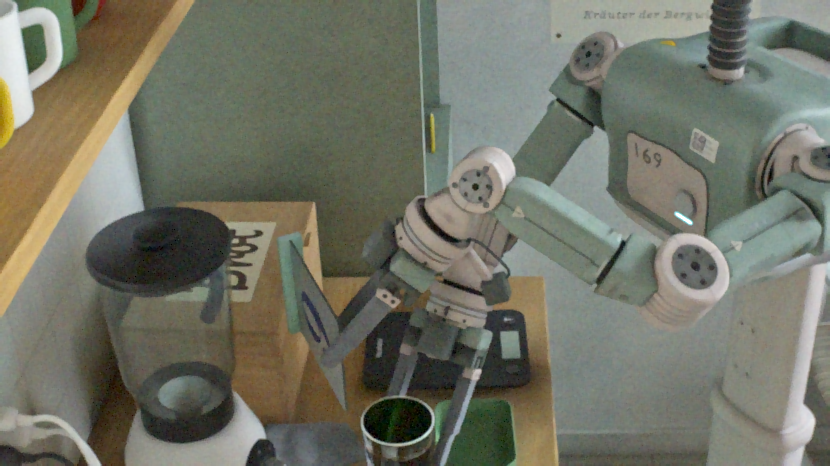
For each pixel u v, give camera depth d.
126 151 1.628
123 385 1.541
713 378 2.582
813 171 1.106
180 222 1.175
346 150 1.660
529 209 1.024
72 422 1.393
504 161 1.046
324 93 1.618
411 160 1.663
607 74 1.322
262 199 1.708
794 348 1.455
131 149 1.652
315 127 1.645
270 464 1.250
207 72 1.611
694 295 1.001
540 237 1.028
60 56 0.964
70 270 1.399
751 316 1.493
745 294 1.493
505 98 2.269
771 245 1.052
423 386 1.489
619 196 1.371
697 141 1.204
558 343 2.555
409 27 1.562
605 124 1.350
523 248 2.437
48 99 0.984
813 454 2.647
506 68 2.237
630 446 2.678
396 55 1.583
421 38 2.184
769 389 1.503
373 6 1.549
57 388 1.346
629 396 2.619
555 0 2.161
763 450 1.546
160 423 1.201
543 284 1.712
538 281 1.719
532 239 1.031
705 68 1.268
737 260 1.035
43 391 1.301
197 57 1.600
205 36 1.584
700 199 1.233
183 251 1.126
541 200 1.021
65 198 0.862
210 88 1.623
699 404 2.621
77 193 1.426
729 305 2.481
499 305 1.670
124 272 1.099
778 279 1.428
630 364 2.574
